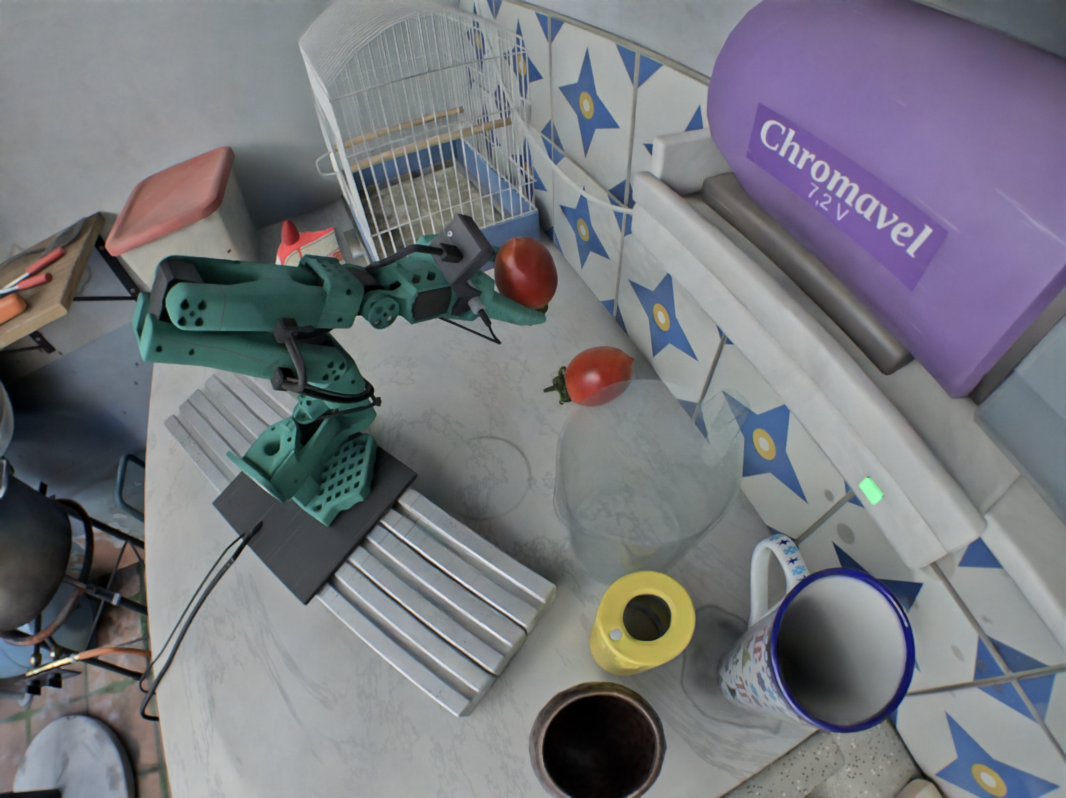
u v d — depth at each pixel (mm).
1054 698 164
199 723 320
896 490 122
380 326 336
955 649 228
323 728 327
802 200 133
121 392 824
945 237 92
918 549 117
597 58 373
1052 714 165
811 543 354
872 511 133
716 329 388
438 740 325
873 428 124
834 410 139
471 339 564
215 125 588
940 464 109
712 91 153
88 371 749
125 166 554
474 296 398
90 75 442
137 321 236
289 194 733
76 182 526
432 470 467
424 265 374
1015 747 188
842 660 270
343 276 315
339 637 373
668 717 329
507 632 340
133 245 471
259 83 576
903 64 92
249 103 590
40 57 392
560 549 418
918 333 113
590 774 289
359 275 341
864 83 100
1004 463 122
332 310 307
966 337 96
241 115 597
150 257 502
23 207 501
